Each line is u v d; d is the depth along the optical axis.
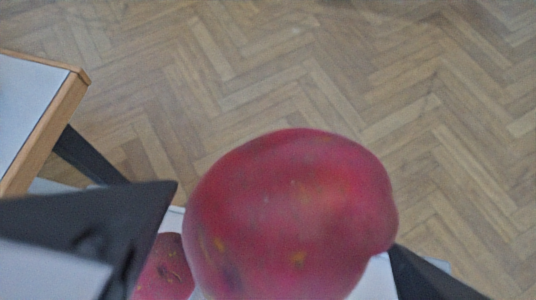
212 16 1.688
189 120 1.438
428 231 1.250
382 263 0.380
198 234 0.120
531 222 1.268
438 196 1.307
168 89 1.503
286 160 0.117
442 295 0.102
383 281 0.372
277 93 1.499
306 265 0.107
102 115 1.444
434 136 1.416
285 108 1.467
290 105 1.474
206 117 1.445
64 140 0.568
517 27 1.676
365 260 0.114
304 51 1.600
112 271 0.066
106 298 0.065
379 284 0.370
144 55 1.581
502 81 1.538
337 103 1.480
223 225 0.113
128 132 1.411
